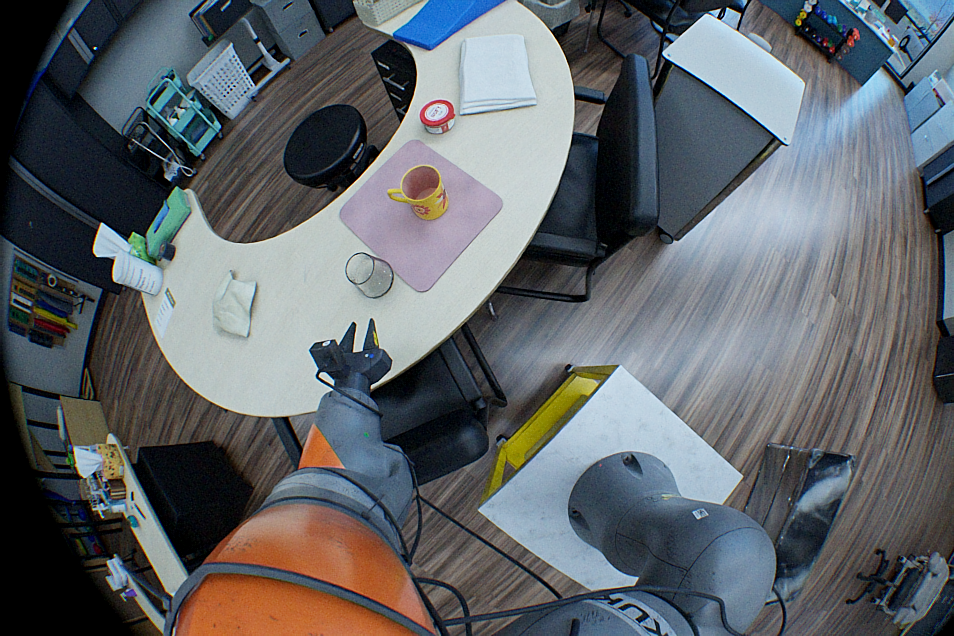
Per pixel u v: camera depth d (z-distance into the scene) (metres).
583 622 0.129
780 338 1.438
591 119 1.736
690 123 0.906
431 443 0.530
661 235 1.516
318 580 0.059
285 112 1.734
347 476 0.239
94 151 0.610
